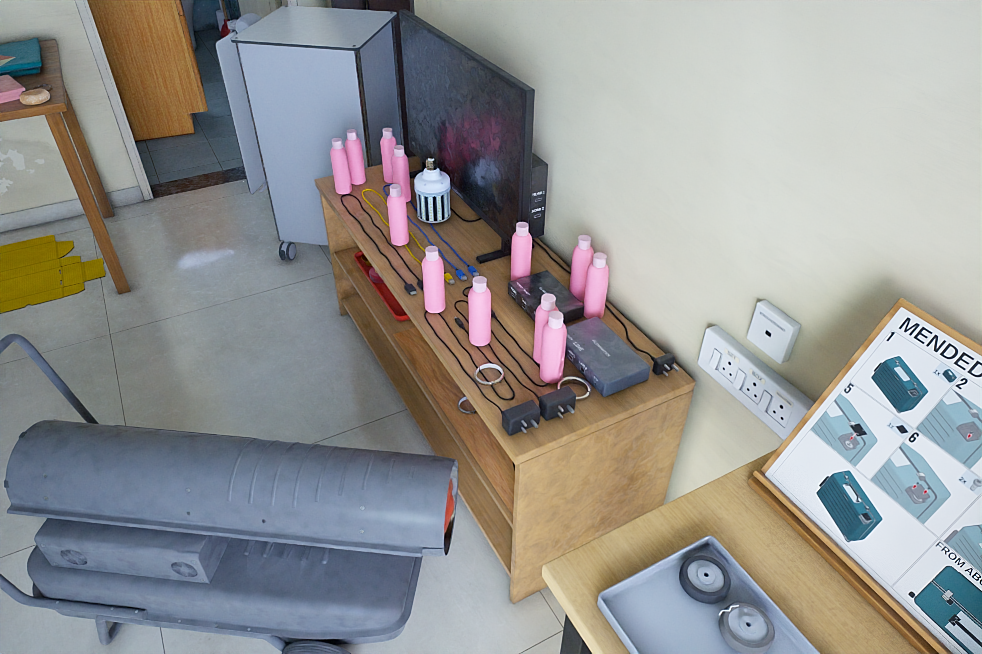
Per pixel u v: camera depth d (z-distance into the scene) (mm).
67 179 3011
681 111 1313
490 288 1751
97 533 1402
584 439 1405
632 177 1507
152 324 2506
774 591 894
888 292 1037
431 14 2165
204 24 5280
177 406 2186
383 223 1997
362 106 2351
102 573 1442
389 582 1473
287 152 2525
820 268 1135
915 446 875
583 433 1390
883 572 879
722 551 920
